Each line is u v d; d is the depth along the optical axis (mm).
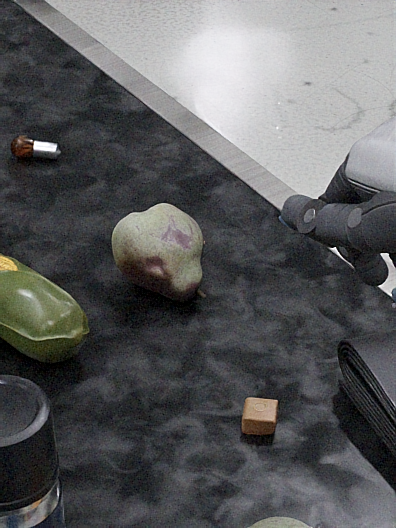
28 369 1166
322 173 2880
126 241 1205
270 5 3454
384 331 1129
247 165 1399
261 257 1282
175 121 1465
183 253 1207
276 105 3089
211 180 1379
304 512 1040
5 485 803
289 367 1165
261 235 1308
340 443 1095
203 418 1119
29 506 819
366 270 976
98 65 1557
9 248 1296
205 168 1396
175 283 1207
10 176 1388
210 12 3429
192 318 1215
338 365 1166
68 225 1323
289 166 2901
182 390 1144
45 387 1149
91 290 1247
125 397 1139
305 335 1196
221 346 1186
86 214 1337
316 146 2959
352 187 904
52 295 1146
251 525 956
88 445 1096
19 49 1587
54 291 1151
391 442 1082
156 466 1078
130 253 1203
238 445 1095
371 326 1204
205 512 1041
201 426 1112
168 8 3447
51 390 1146
